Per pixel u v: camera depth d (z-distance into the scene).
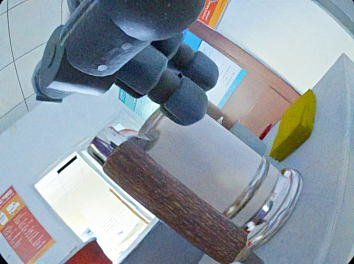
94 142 0.133
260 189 0.173
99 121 2.573
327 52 1.091
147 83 0.078
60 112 2.477
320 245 0.095
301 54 1.216
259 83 1.726
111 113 2.681
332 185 0.129
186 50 0.092
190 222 0.124
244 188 0.173
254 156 0.192
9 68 1.674
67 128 2.399
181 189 0.132
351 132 0.156
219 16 1.392
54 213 1.892
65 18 1.903
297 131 0.244
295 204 0.158
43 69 0.054
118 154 0.131
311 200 0.143
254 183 0.173
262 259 0.141
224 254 0.120
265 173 0.180
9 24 1.329
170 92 0.084
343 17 0.994
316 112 0.268
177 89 0.084
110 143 0.134
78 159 4.435
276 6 1.128
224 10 1.339
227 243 0.121
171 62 0.094
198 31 1.772
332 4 0.995
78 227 4.779
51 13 1.698
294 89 1.380
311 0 0.980
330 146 0.170
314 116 0.253
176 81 0.084
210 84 0.097
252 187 0.172
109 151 0.132
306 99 0.284
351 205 0.111
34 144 2.167
